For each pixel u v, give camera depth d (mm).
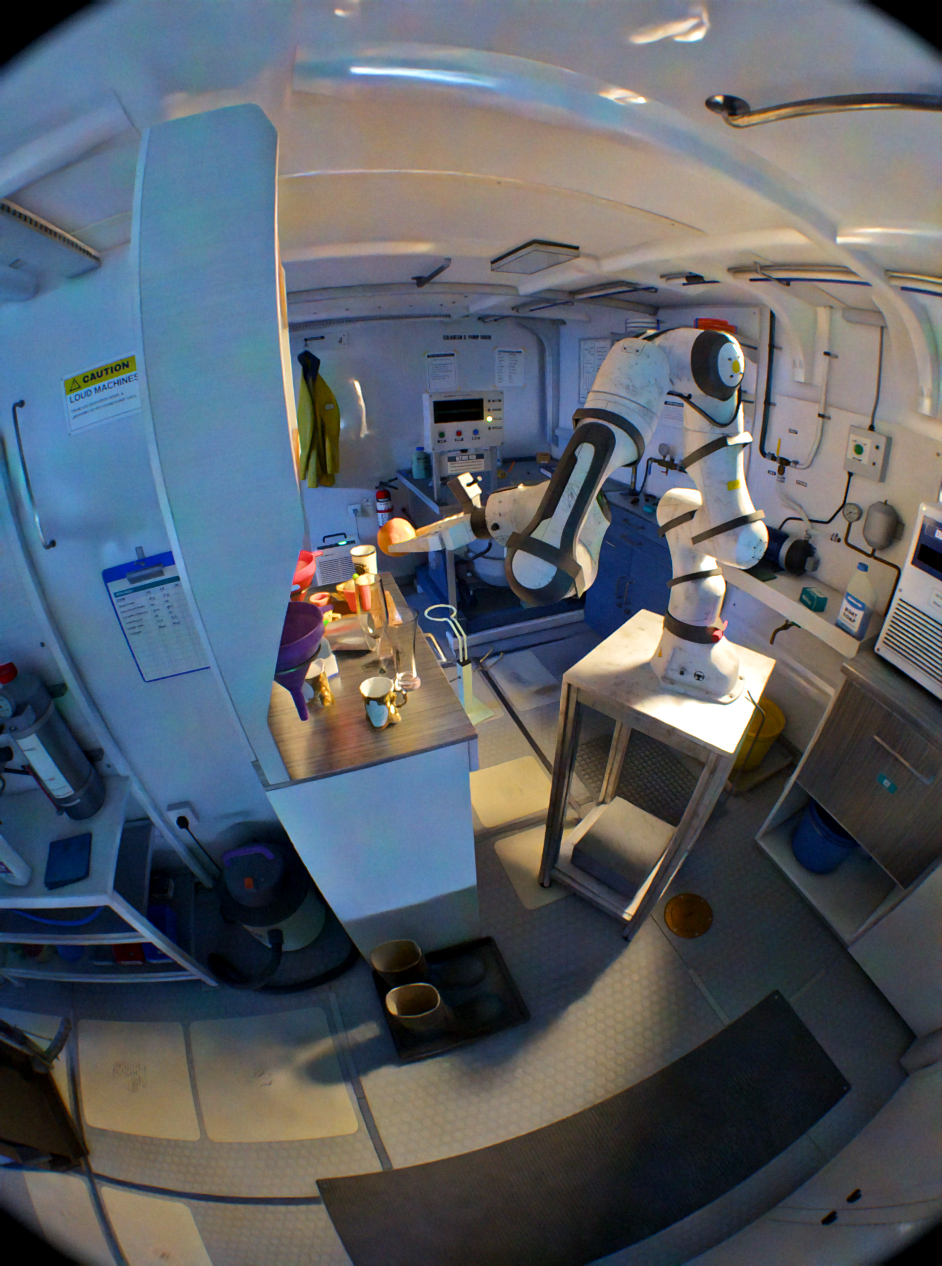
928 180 161
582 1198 527
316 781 724
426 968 1031
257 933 1130
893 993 739
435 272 1254
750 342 1448
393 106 316
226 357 392
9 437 581
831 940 1081
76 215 306
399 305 1947
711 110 254
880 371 999
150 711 1037
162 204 259
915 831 788
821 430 1322
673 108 277
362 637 983
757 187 405
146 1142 488
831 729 1076
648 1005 1051
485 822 1714
